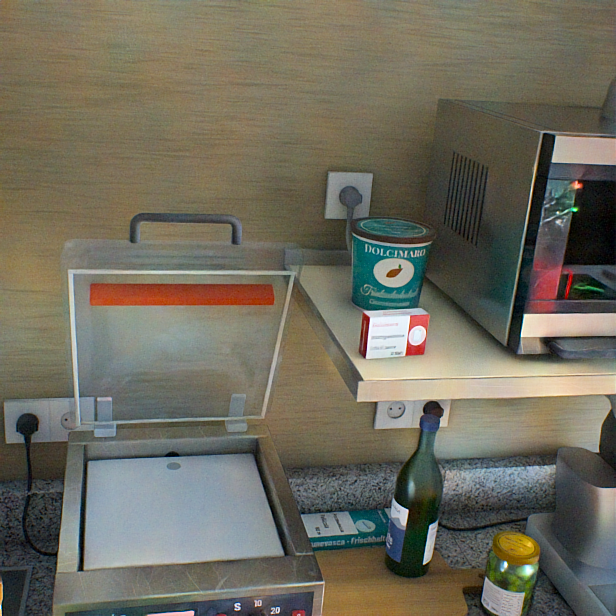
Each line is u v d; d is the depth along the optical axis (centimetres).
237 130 139.8
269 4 133.9
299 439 163.3
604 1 146.0
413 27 140.2
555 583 147.6
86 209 138.8
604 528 141.6
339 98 141.7
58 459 153.5
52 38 128.6
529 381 109.8
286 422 161.3
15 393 147.2
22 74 129.5
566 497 147.0
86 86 132.1
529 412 173.2
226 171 141.8
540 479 174.3
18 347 144.4
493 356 114.9
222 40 134.2
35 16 127.0
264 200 145.0
